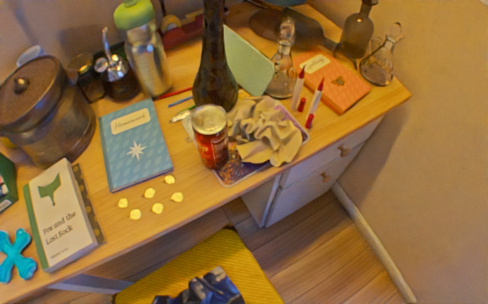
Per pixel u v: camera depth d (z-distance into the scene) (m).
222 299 0.583
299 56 0.607
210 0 0.307
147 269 1.047
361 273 1.031
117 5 0.605
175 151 0.492
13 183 0.435
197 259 0.657
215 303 0.584
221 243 0.680
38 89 0.363
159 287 0.616
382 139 0.797
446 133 0.546
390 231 0.936
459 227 0.586
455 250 0.619
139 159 0.467
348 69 0.610
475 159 0.479
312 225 1.150
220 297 0.580
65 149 0.446
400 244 0.897
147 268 1.049
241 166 0.475
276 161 0.476
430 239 0.724
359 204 1.081
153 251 1.088
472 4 0.345
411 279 0.884
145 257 1.073
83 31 0.606
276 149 0.489
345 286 1.007
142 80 0.502
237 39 0.532
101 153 0.490
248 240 1.119
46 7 0.482
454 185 0.570
